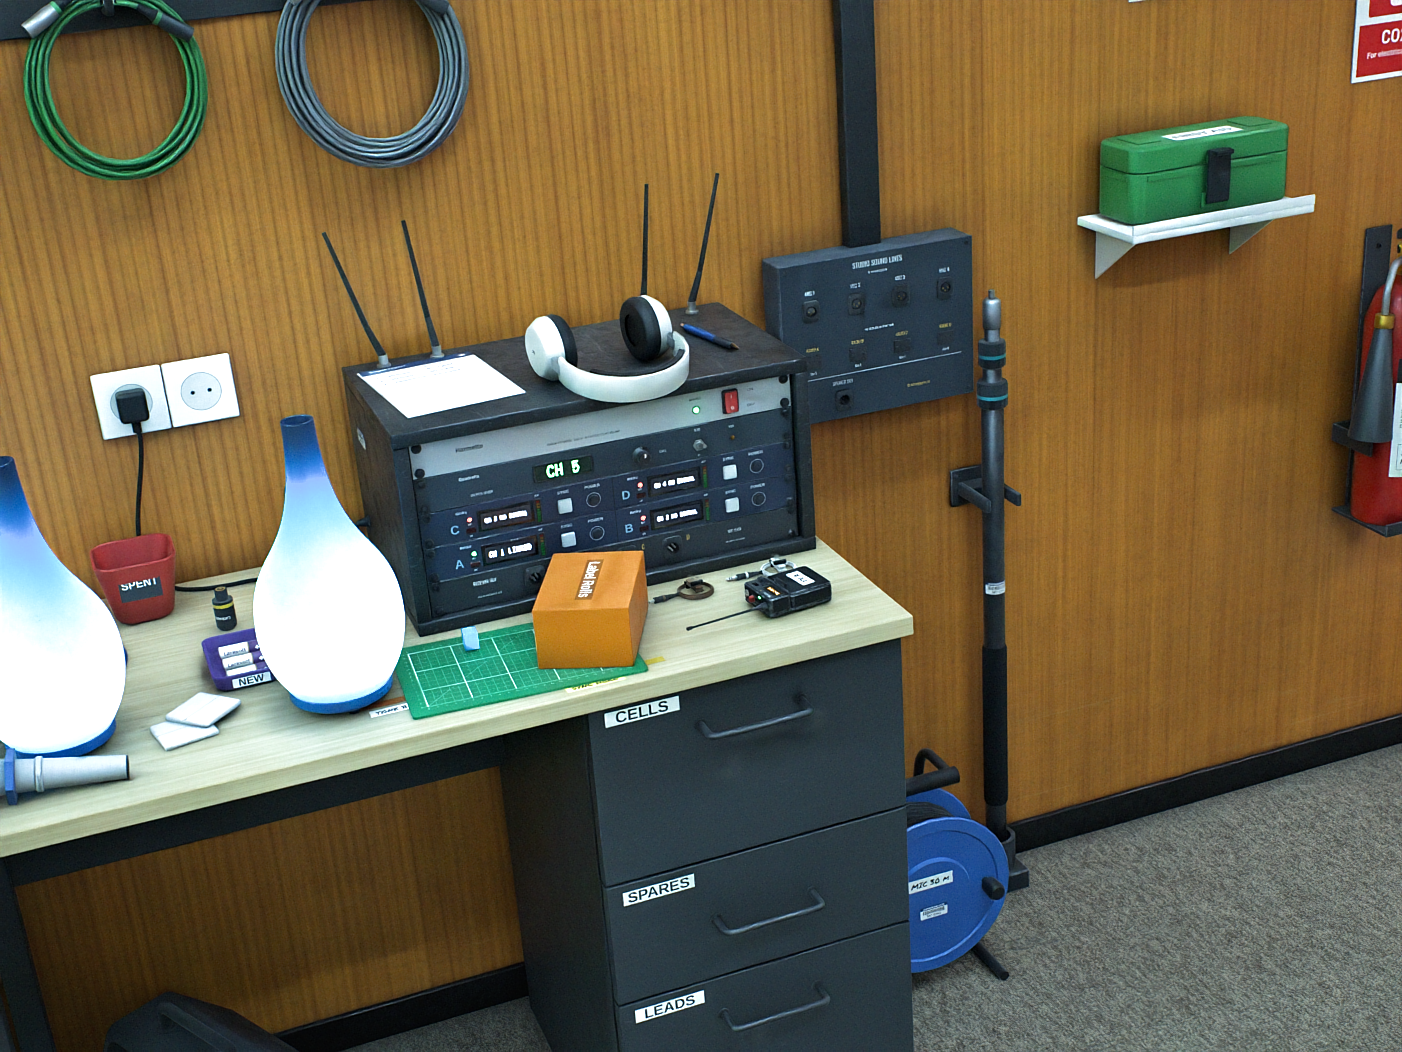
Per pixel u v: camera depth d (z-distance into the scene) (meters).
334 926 2.663
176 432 2.329
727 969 2.246
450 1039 2.737
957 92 2.563
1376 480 2.964
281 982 2.663
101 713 1.933
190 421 2.322
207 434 2.345
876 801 2.240
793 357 2.239
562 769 2.222
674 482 2.239
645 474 2.223
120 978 2.567
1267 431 2.977
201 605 2.312
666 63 2.396
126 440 2.310
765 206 2.517
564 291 2.453
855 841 2.249
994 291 2.619
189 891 2.559
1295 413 2.985
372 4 2.236
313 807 2.489
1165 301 2.815
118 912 2.531
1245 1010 2.671
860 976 2.328
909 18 2.498
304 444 1.910
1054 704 3.013
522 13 2.305
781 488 2.300
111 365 2.271
